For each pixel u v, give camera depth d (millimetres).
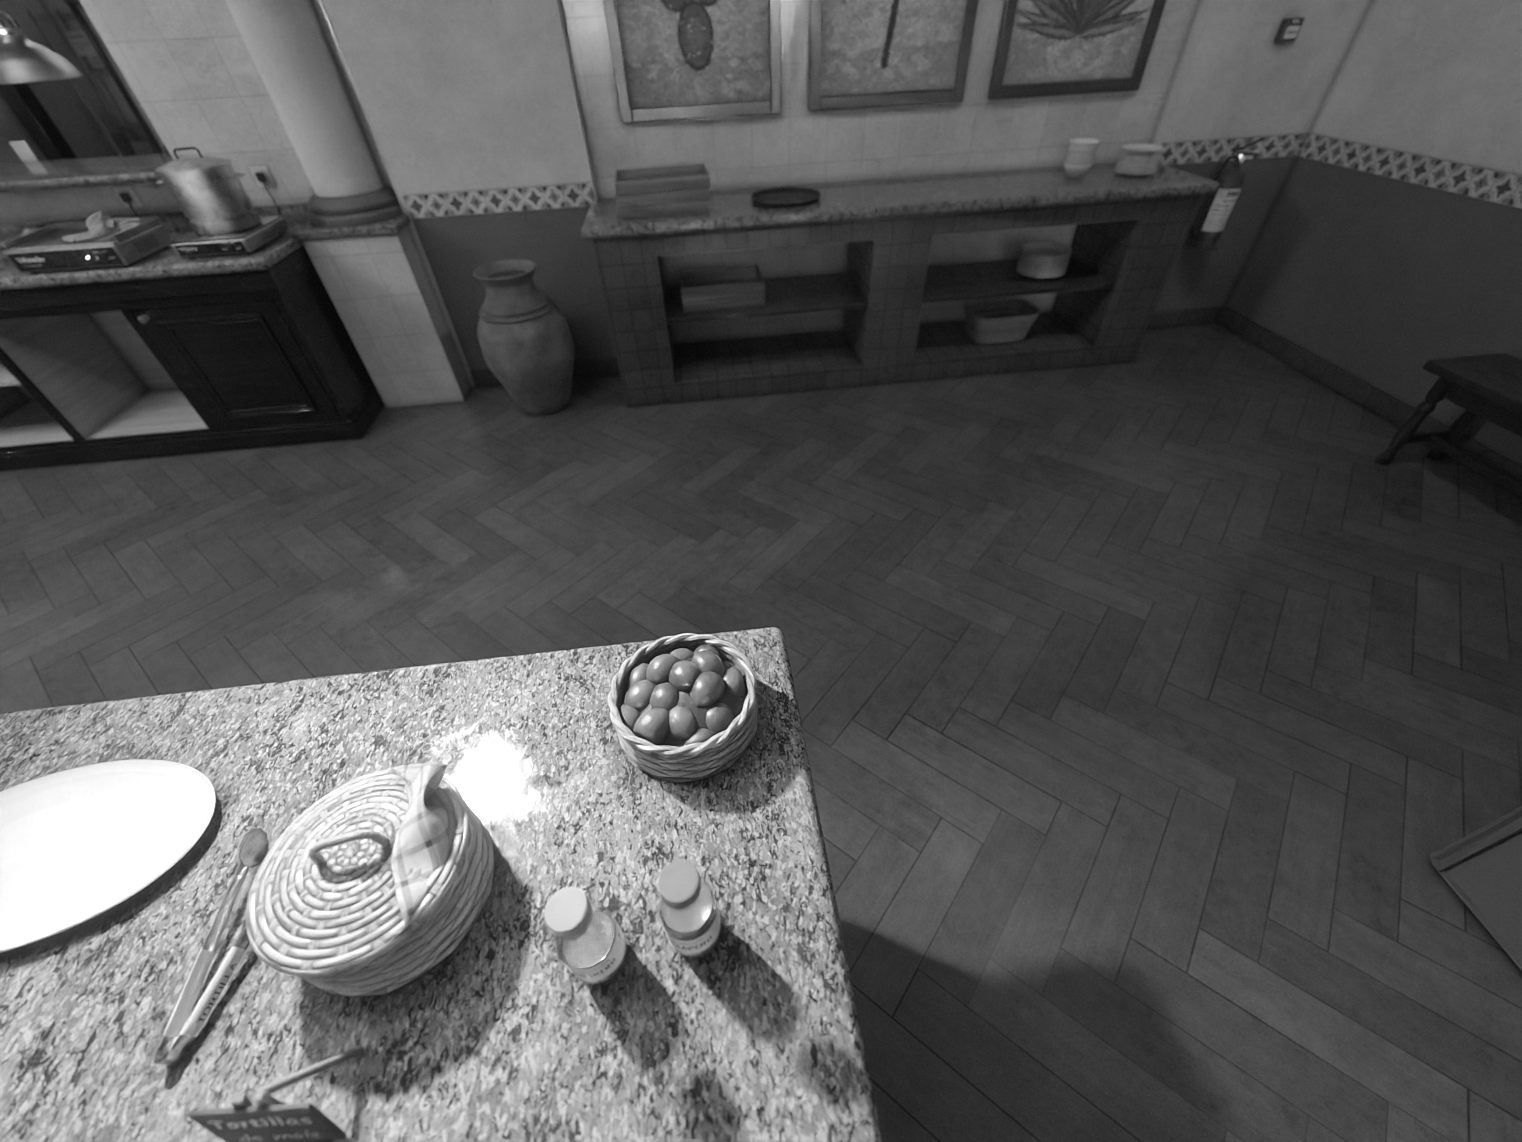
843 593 2330
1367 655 2026
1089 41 2987
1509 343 2579
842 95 3012
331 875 598
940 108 3123
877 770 1794
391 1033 597
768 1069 566
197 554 2655
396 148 2907
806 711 1951
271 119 2856
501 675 914
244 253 2749
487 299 3054
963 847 1623
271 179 3004
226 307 2831
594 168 3131
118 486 3078
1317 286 3346
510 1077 569
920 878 1571
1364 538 2442
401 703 884
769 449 3096
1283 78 3121
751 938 645
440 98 2800
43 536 2794
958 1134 1217
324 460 3184
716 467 2995
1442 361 2534
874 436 3148
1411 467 2775
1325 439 2968
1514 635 2063
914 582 2359
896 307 3258
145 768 804
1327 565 2339
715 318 3208
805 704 1971
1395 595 2215
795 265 3565
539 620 2288
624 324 3157
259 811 771
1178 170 3183
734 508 2747
